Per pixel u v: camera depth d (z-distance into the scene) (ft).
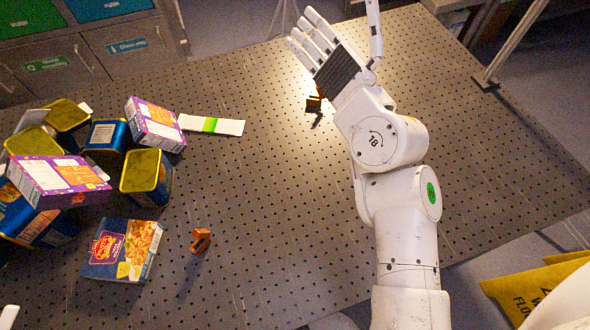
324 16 7.862
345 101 1.403
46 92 5.326
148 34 5.061
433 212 1.300
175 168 2.610
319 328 3.205
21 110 2.988
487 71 2.910
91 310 2.065
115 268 2.080
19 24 4.354
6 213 1.803
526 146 2.639
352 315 4.377
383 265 1.262
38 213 1.879
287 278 2.136
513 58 6.912
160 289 2.121
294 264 2.201
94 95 3.064
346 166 2.576
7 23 4.297
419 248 1.209
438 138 2.694
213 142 2.736
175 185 2.528
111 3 4.510
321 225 2.322
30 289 2.144
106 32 4.820
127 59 5.303
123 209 2.431
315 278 2.131
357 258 2.192
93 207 2.447
